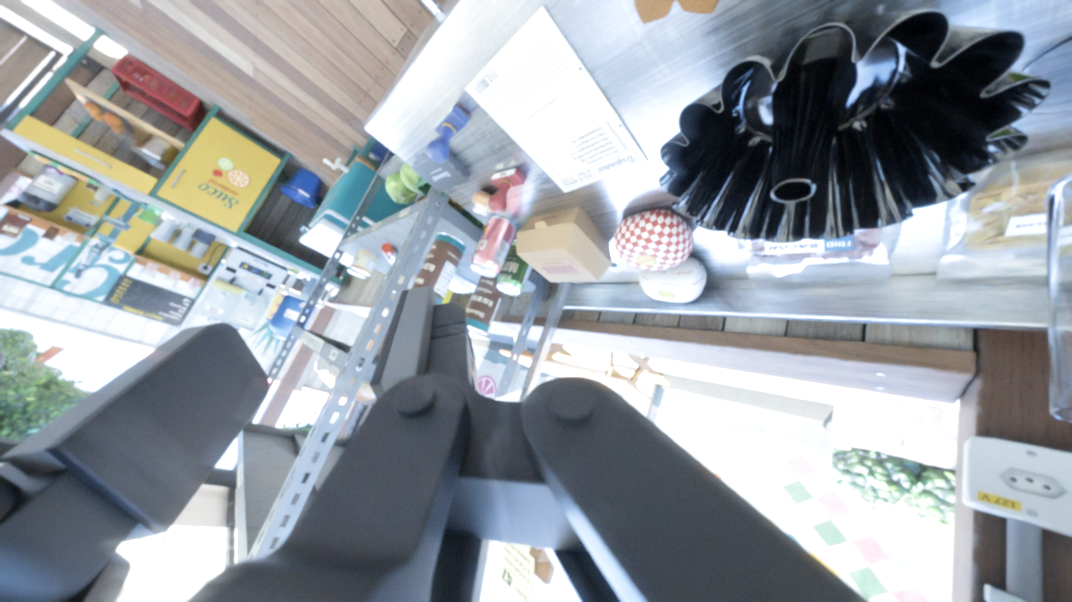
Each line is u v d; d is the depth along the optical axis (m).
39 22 2.206
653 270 0.559
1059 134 0.259
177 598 1.957
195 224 2.424
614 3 0.281
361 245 1.217
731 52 0.285
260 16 1.516
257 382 0.080
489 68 0.377
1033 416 0.370
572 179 0.502
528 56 0.348
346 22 1.387
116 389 0.053
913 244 0.400
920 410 2.924
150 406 0.055
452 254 0.825
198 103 2.392
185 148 2.301
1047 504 0.323
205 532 2.543
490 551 0.510
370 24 1.357
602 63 0.331
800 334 0.556
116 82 2.436
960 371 0.413
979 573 0.353
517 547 0.461
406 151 0.591
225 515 2.789
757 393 4.338
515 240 0.748
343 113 1.968
